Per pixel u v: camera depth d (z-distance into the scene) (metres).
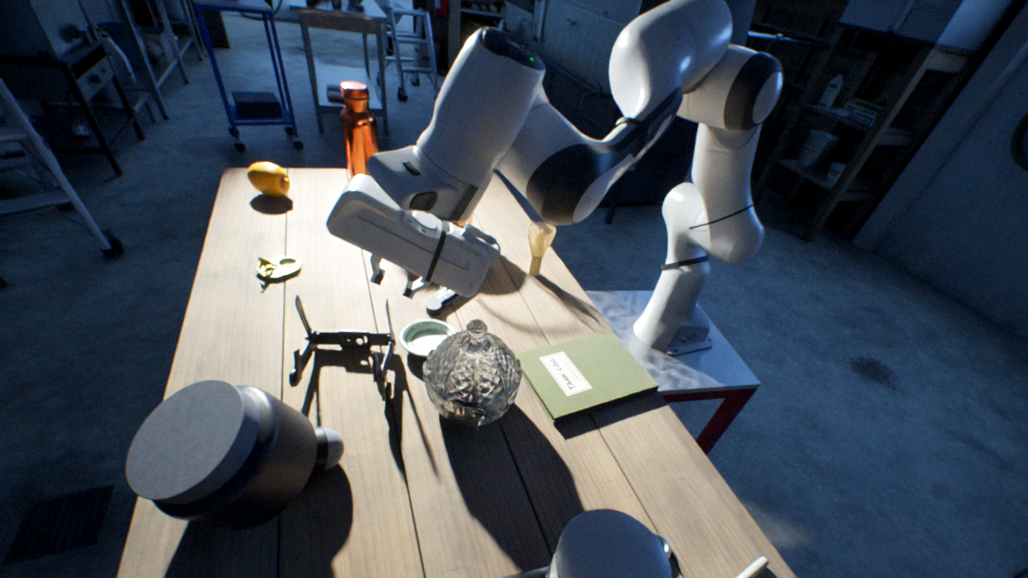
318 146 3.481
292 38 6.092
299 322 0.752
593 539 0.365
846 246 3.624
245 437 0.427
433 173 0.452
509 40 0.414
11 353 1.634
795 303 2.801
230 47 5.253
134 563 0.454
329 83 4.025
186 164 2.927
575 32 3.227
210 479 0.406
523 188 0.505
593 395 0.708
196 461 0.412
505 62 0.394
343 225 0.503
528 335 0.819
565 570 0.343
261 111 3.135
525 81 0.408
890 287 3.183
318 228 0.981
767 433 1.923
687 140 2.966
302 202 1.055
